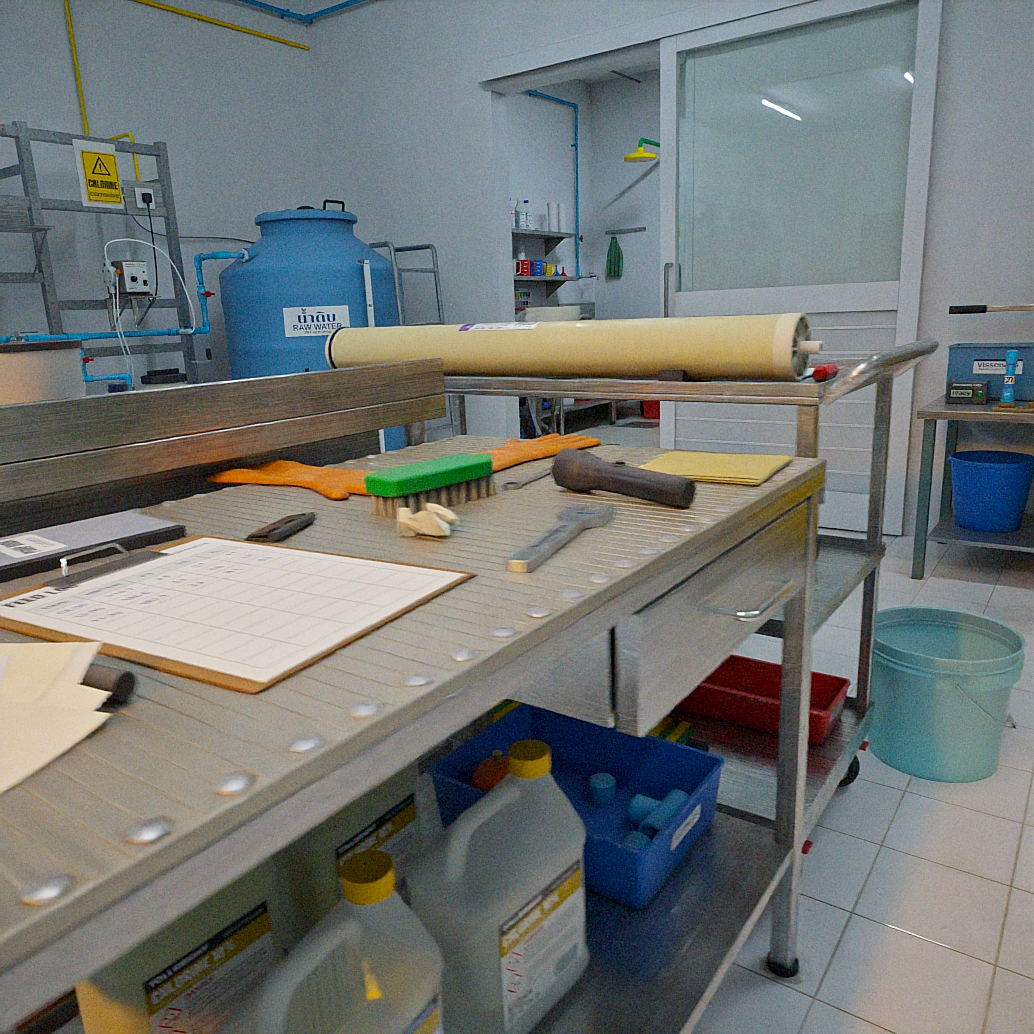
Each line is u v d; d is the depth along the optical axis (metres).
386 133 4.559
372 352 1.627
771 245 3.502
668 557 0.697
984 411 2.670
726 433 3.764
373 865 0.736
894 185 3.185
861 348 3.348
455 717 0.480
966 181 3.047
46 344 0.901
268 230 3.972
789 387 1.143
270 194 4.651
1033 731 1.883
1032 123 2.895
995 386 2.908
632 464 1.076
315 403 1.175
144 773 0.384
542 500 0.899
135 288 3.495
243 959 0.854
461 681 0.481
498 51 4.044
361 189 4.756
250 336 3.881
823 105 3.265
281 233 3.932
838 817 1.603
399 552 0.723
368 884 0.713
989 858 1.469
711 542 0.772
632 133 7.046
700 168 3.602
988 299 3.090
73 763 0.397
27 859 0.326
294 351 3.834
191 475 1.105
